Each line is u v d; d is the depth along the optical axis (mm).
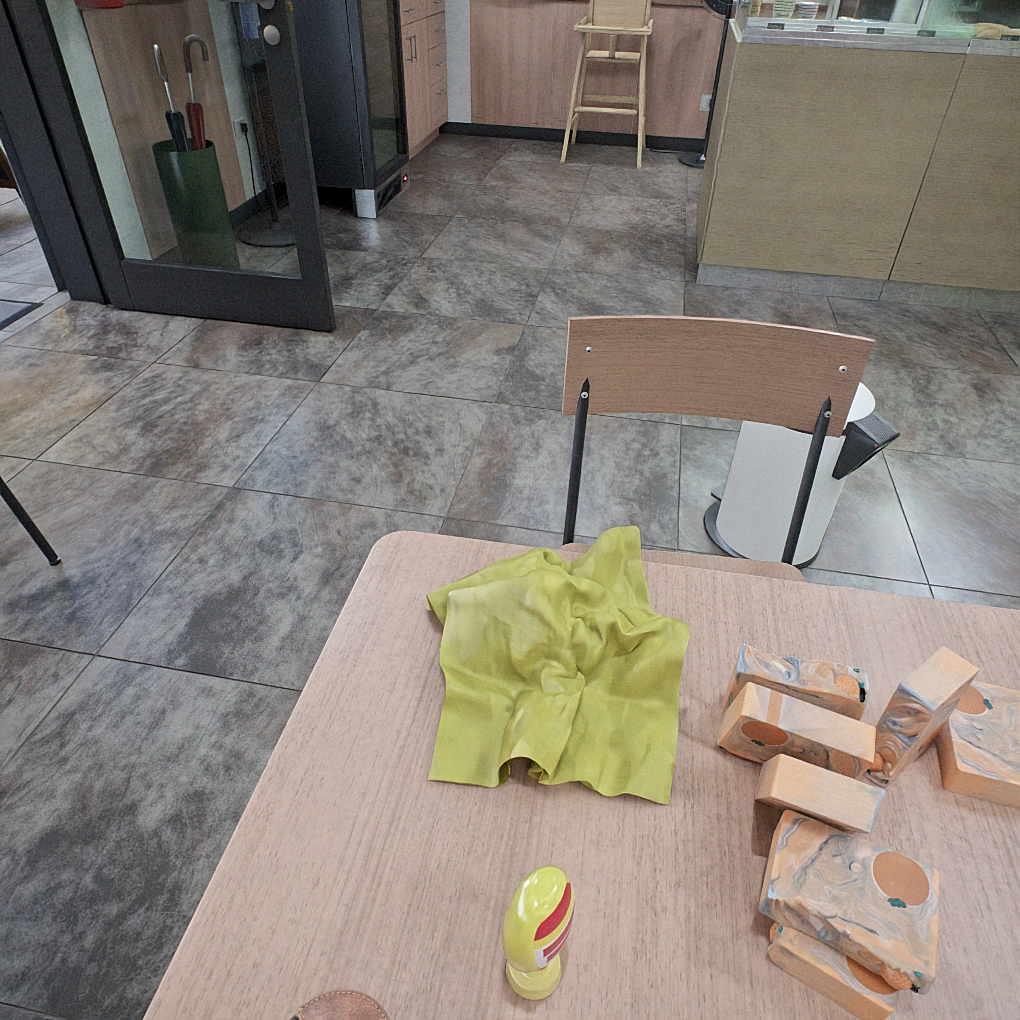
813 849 441
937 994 429
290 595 1703
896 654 629
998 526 1961
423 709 574
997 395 2513
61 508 1927
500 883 472
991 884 479
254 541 1845
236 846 487
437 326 2828
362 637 630
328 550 1825
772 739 508
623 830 502
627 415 2355
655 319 1007
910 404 2452
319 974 430
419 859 483
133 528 1872
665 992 427
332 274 3206
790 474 1636
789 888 423
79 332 2717
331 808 509
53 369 2498
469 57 4979
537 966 380
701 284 3217
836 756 495
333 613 1662
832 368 1005
